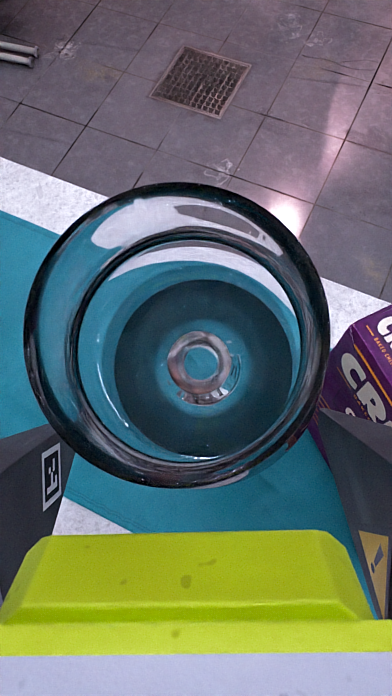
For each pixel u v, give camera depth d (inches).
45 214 23.62
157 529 17.93
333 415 5.07
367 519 3.90
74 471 18.91
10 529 3.59
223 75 71.22
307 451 18.65
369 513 3.84
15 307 21.77
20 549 3.77
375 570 3.71
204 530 17.82
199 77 71.29
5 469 3.54
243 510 18.00
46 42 76.03
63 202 23.82
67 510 18.41
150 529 17.95
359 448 4.04
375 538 3.69
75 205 23.71
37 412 19.89
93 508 18.35
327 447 5.14
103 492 18.54
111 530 18.05
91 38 75.75
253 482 18.35
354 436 4.17
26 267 22.52
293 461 18.54
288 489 18.18
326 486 18.14
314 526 17.65
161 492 18.42
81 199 23.82
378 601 3.67
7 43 74.26
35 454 4.16
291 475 18.36
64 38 76.12
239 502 18.11
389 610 3.48
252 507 18.02
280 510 17.92
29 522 3.97
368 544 3.86
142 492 18.46
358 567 17.07
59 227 23.28
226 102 69.15
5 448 4.17
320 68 70.42
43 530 4.29
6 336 21.26
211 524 17.88
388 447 3.77
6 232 23.32
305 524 17.69
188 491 18.37
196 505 18.16
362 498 4.01
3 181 24.54
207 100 69.96
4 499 3.51
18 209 23.83
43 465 4.32
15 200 24.05
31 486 4.04
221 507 18.08
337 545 1.99
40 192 24.14
